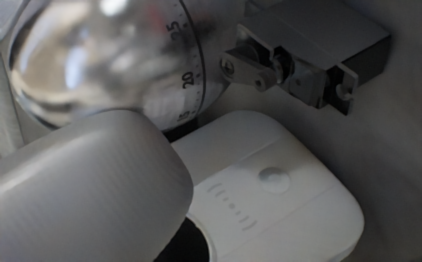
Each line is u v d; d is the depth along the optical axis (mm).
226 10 267
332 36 236
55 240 110
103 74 250
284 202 274
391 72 248
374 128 264
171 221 115
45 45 251
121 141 113
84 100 253
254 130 291
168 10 255
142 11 252
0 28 299
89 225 110
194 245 259
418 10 231
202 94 269
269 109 303
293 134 298
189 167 278
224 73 238
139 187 112
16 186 110
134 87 254
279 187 277
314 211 274
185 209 118
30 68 254
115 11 251
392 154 263
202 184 274
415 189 262
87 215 110
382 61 243
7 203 109
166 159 116
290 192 277
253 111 298
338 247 269
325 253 266
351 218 275
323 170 286
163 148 116
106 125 114
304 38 235
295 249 265
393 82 249
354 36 237
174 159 117
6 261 109
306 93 232
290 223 270
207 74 265
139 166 113
